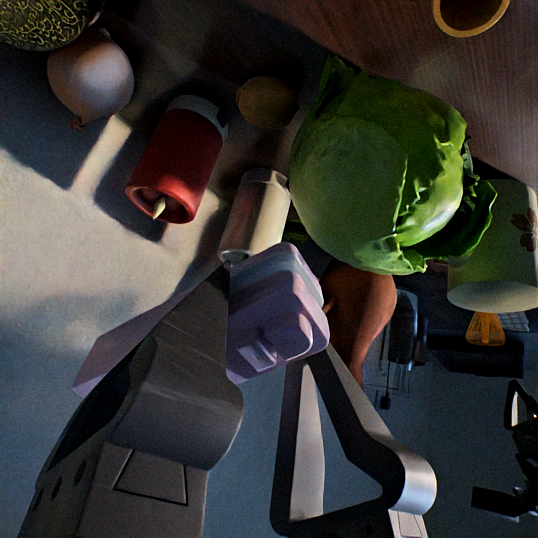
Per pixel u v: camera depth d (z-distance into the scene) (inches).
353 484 34.68
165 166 11.62
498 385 58.63
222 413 2.11
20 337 11.92
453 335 37.99
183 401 1.97
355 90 8.23
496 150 11.87
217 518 19.15
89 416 2.91
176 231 18.27
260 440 22.84
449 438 59.54
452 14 5.25
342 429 3.97
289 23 9.51
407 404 51.70
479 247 12.38
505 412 15.35
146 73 12.46
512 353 34.53
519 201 12.51
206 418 2.03
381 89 7.94
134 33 10.87
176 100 13.07
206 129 12.84
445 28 5.07
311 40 9.87
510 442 53.57
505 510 13.68
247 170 17.04
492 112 10.48
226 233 15.55
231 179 18.12
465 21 5.13
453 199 8.13
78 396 13.51
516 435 13.60
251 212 15.48
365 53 9.84
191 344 2.75
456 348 37.67
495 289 12.11
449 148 7.89
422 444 59.36
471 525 51.33
